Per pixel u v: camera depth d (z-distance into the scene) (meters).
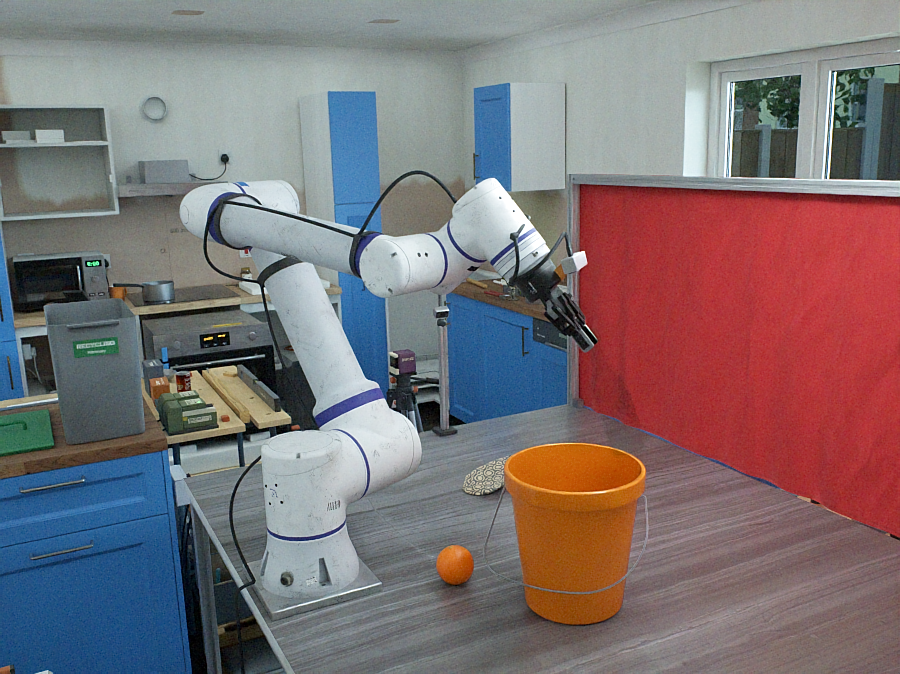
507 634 1.541
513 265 1.469
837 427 1.972
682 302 2.382
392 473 1.799
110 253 5.170
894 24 3.082
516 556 1.833
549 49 5.019
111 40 4.885
